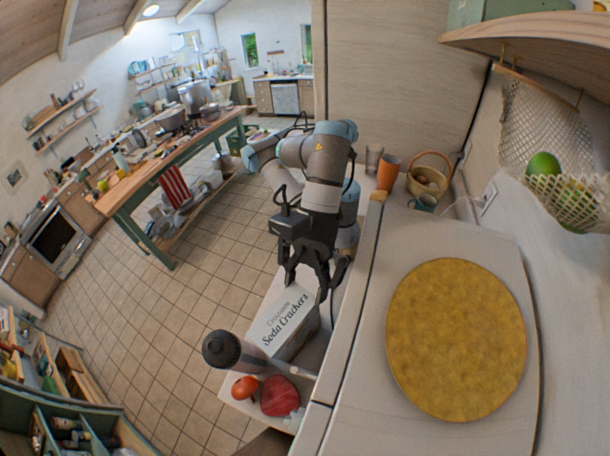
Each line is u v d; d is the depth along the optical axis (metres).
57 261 1.262
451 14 0.335
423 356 0.205
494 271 0.282
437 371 0.190
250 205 2.180
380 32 0.571
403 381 0.179
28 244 0.820
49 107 0.916
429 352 0.207
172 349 1.144
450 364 0.192
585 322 0.123
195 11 2.370
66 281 1.380
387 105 0.794
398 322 0.230
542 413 0.118
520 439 0.094
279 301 0.352
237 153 2.788
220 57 3.723
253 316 1.372
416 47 0.568
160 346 1.143
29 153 0.831
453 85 0.619
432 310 0.245
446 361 0.196
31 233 0.875
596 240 0.137
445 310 0.243
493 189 0.514
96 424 0.422
